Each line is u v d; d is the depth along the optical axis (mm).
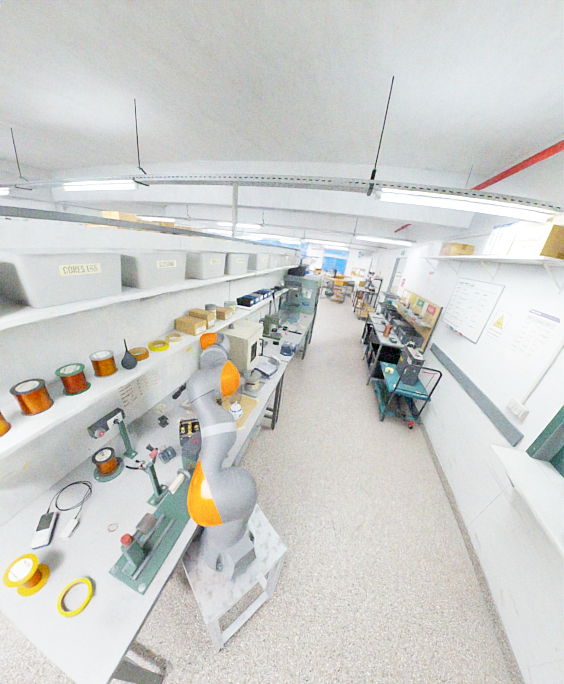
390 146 2098
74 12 933
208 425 758
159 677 789
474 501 1565
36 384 641
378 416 2849
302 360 4103
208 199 3365
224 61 1281
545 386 1238
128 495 857
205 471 681
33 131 2326
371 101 1499
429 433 2482
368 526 1607
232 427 788
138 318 1116
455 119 1510
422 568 1363
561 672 714
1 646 796
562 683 700
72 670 422
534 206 1212
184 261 1034
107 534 720
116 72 1401
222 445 733
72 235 752
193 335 1346
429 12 818
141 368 956
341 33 1005
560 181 1337
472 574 1326
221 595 700
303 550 1427
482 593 1219
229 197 3260
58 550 645
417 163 2356
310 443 2321
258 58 1237
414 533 1575
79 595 558
